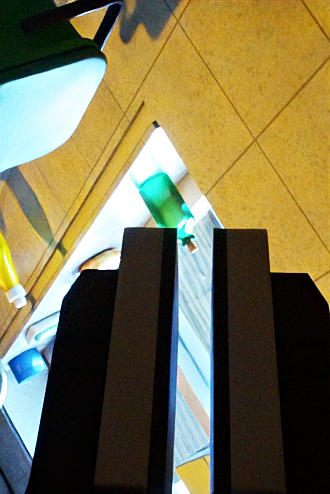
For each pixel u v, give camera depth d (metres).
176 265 0.098
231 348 0.083
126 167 1.032
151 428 0.077
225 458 0.074
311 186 0.758
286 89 0.733
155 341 0.084
